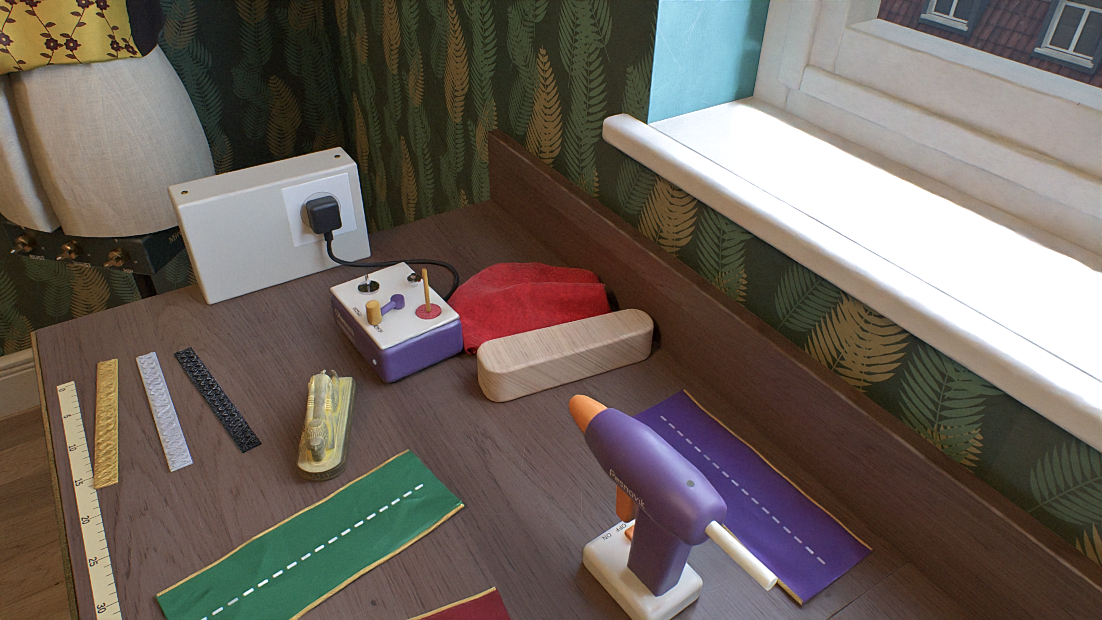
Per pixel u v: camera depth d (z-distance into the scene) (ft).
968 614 2.002
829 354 2.309
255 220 2.944
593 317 2.762
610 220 2.897
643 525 1.841
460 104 4.001
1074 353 1.721
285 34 5.634
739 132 2.661
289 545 2.129
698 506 1.663
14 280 5.495
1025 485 1.884
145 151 3.684
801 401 2.288
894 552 2.151
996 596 1.904
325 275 3.208
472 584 2.052
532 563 2.107
